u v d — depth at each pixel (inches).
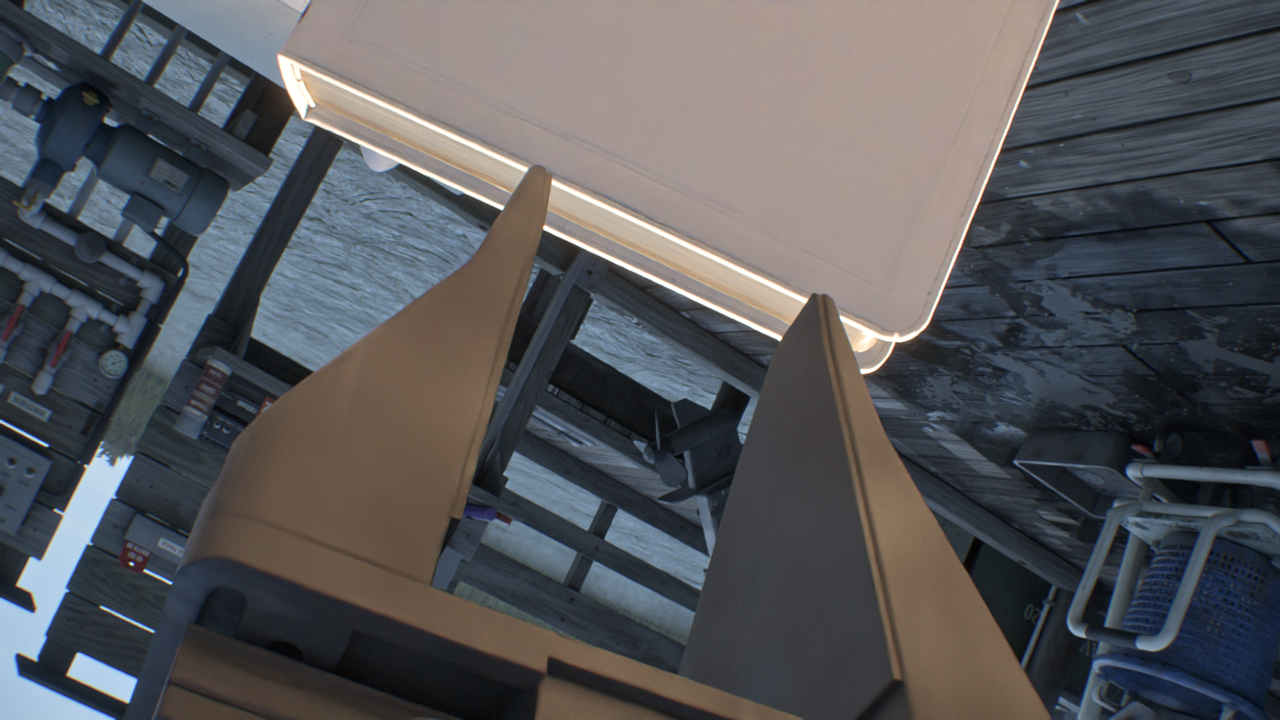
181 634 4.49
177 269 142.54
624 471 311.08
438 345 5.59
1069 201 101.18
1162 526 127.97
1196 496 147.57
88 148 126.34
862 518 6.12
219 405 138.22
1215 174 87.91
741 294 13.03
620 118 12.05
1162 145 87.82
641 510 332.11
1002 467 174.63
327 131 151.13
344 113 13.15
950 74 12.43
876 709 5.50
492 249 6.30
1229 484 141.98
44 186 124.67
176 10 41.16
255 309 144.62
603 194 11.91
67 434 136.37
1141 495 134.66
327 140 151.40
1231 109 80.34
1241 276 99.06
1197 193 91.27
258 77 146.36
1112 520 127.59
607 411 270.04
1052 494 176.14
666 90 12.15
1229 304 104.17
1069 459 146.51
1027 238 110.36
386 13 12.07
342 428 4.96
